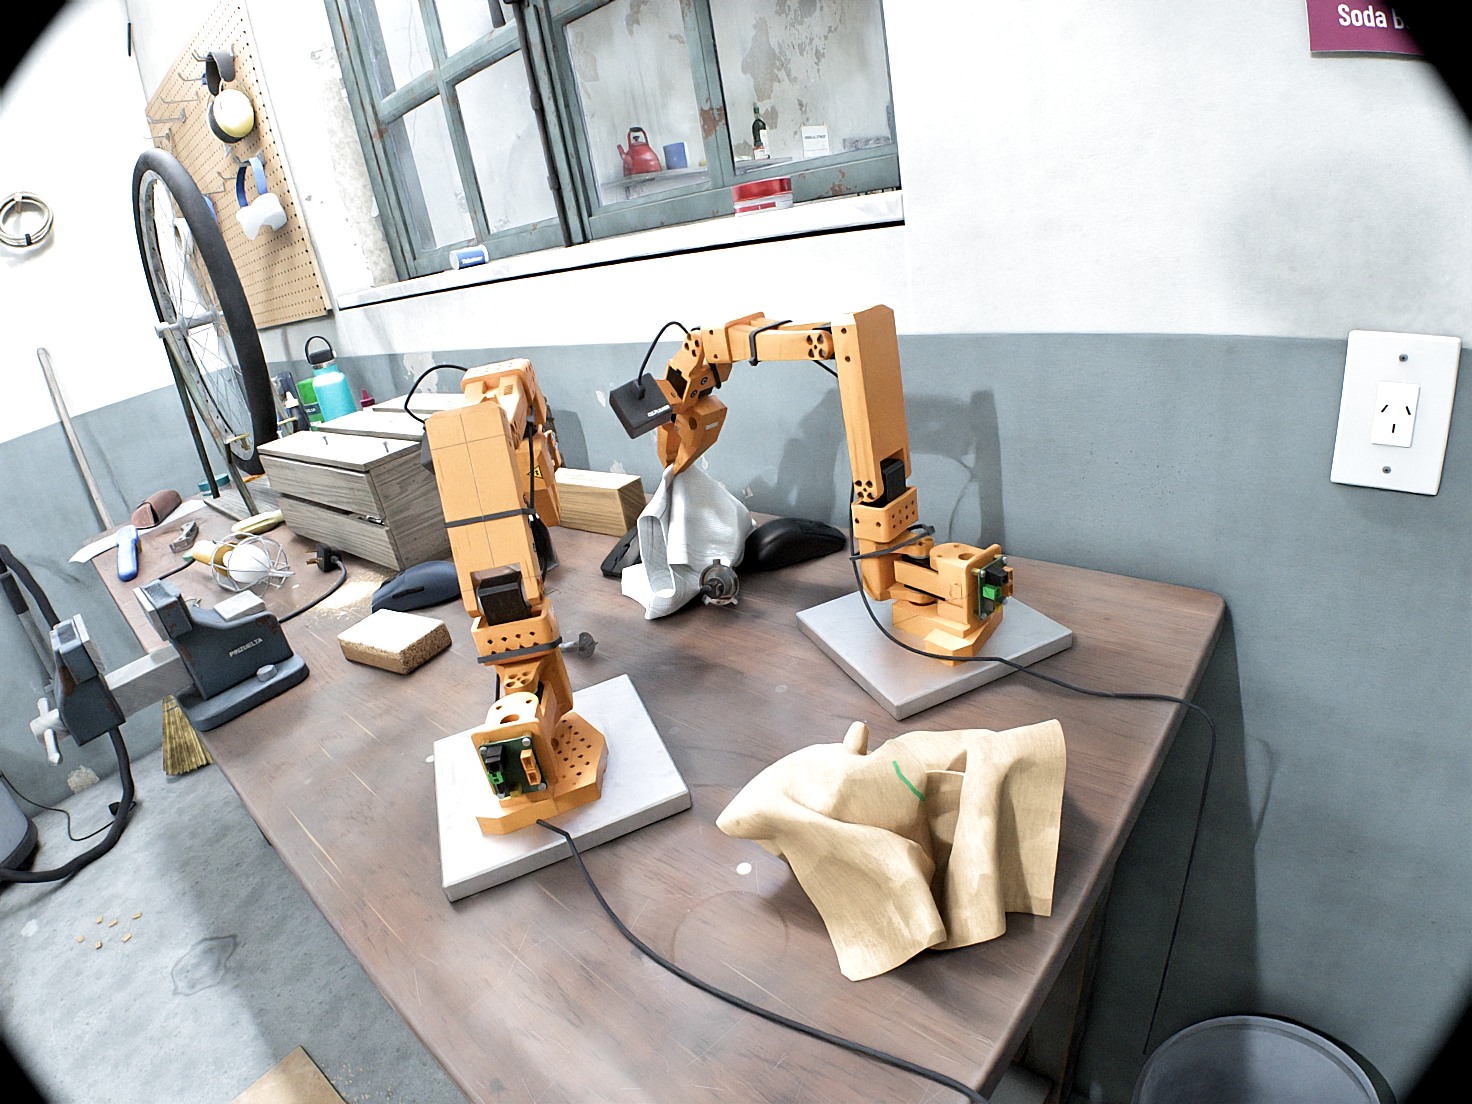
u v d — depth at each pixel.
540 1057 0.360
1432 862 0.575
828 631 0.649
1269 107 0.460
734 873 0.450
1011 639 0.592
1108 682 0.548
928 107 0.620
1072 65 0.533
